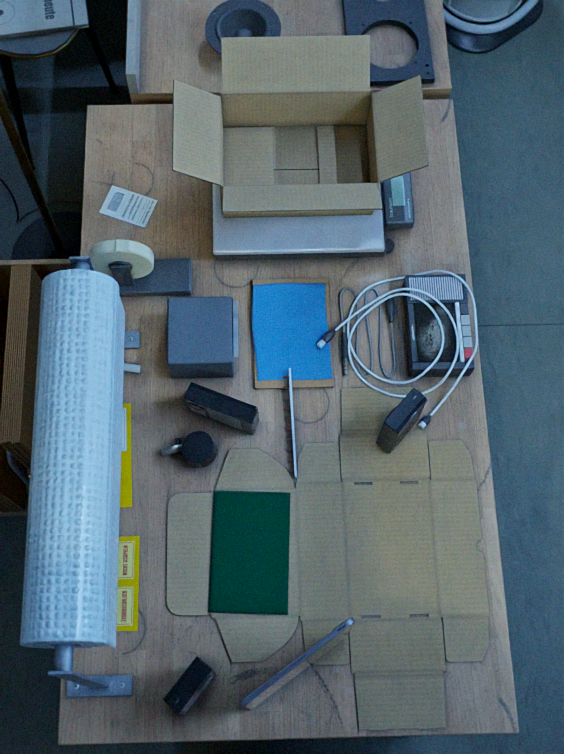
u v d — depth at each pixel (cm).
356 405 169.5
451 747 225.9
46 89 286.8
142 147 187.4
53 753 225.0
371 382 171.3
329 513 163.1
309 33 196.6
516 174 277.8
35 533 127.7
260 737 151.4
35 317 207.8
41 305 140.6
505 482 247.3
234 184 177.8
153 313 175.6
